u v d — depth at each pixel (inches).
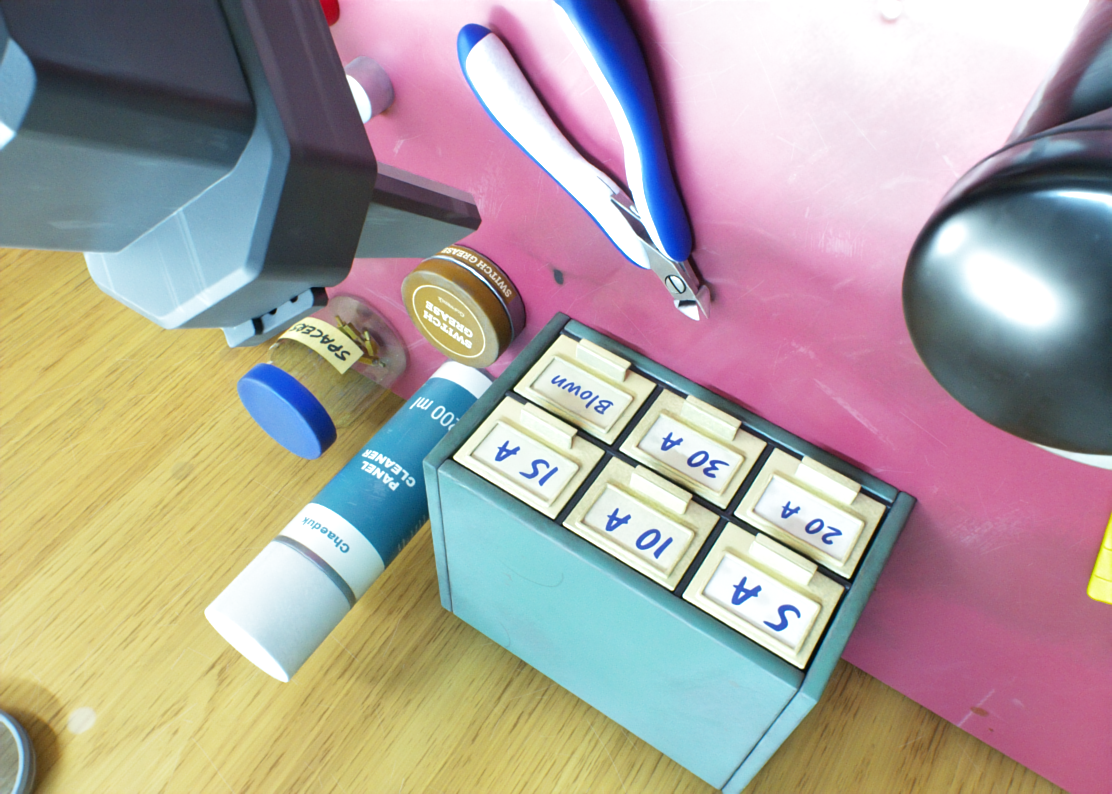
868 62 10.72
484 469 15.17
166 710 18.93
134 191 5.73
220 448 22.73
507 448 15.45
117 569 20.71
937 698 19.17
